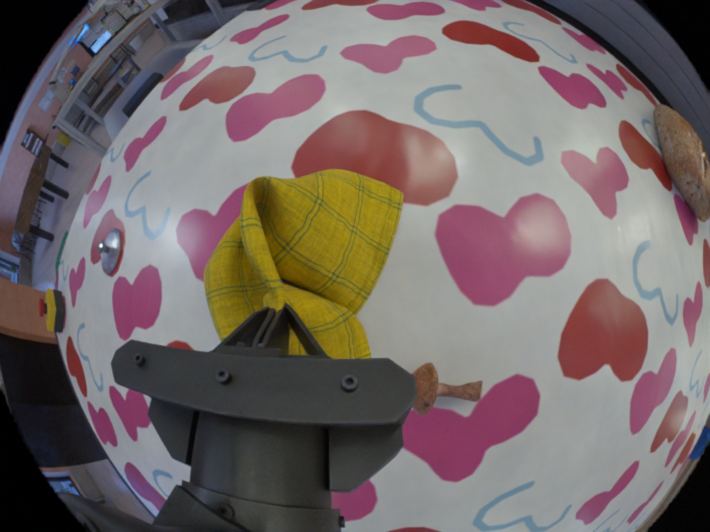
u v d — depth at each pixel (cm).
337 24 29.1
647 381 15.0
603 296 18.2
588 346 17.7
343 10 30.3
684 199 17.1
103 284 25.7
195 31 135.6
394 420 6.4
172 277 23.8
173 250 24.4
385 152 23.2
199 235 24.1
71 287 27.9
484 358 19.0
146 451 20.3
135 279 24.6
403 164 22.8
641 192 19.0
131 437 20.9
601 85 22.4
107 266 25.2
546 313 18.9
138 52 226.5
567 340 18.2
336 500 17.8
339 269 18.2
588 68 23.3
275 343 11.9
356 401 6.8
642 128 20.3
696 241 15.6
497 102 23.1
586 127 21.4
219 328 19.0
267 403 6.5
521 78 23.6
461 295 20.2
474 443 17.6
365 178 21.3
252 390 6.8
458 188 21.8
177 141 27.9
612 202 19.6
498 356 18.9
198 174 25.8
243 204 14.2
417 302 20.5
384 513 17.0
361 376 7.4
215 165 25.7
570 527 12.0
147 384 6.2
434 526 16.0
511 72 23.9
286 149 24.6
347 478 7.4
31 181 75.3
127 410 21.7
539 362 18.2
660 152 19.2
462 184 21.8
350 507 17.5
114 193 28.9
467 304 20.0
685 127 10.2
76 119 131.8
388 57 26.0
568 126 21.7
